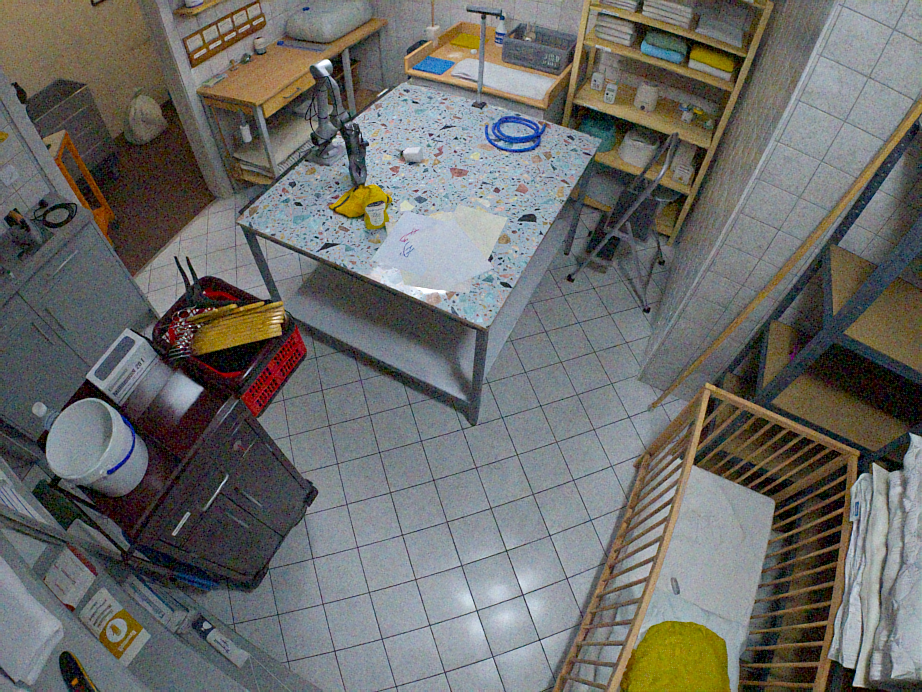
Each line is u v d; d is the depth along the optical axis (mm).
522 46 2577
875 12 849
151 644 1112
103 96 3386
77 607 1139
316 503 2095
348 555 1971
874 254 1329
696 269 1908
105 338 2273
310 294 2471
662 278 2897
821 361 1612
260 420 2313
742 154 1701
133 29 3321
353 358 2529
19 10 2371
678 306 2027
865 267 1310
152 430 1211
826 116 1122
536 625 1823
